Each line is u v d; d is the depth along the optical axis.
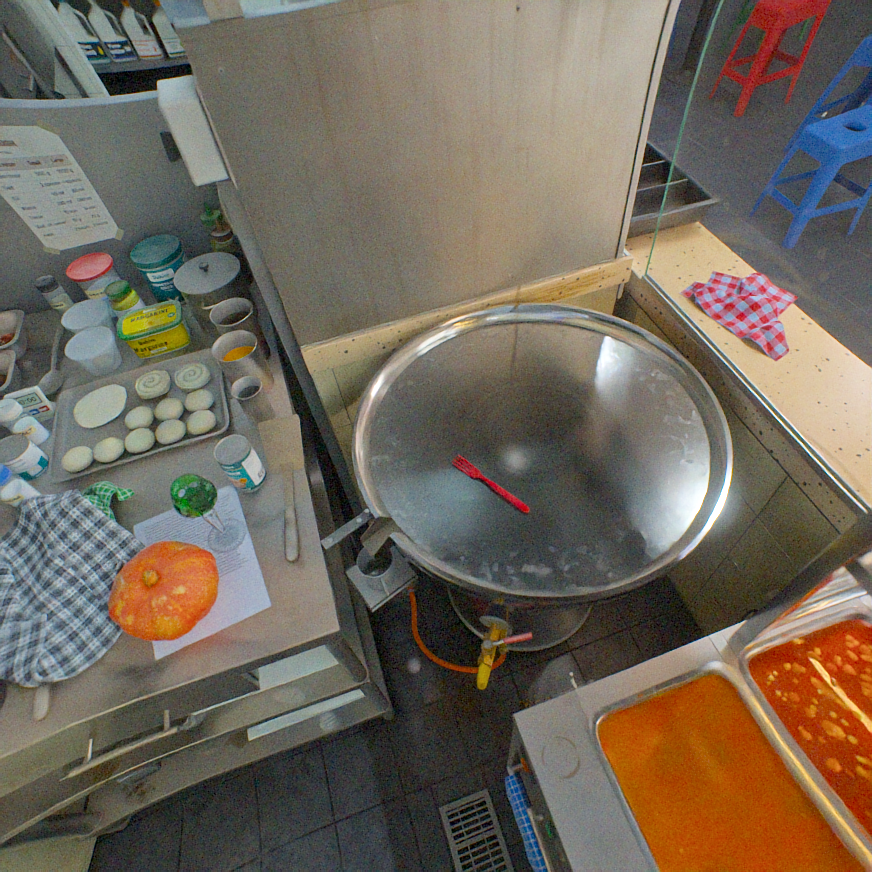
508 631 1.481
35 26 3.335
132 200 1.455
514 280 1.361
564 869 0.839
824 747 0.819
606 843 0.756
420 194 1.113
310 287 1.191
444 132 1.035
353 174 1.039
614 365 1.249
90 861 1.508
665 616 1.751
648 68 1.066
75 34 4.498
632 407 1.172
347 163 1.020
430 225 1.172
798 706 0.848
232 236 1.467
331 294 1.221
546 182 1.185
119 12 4.901
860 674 0.872
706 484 1.045
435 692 1.669
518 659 1.708
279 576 1.020
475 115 1.029
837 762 0.807
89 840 1.507
